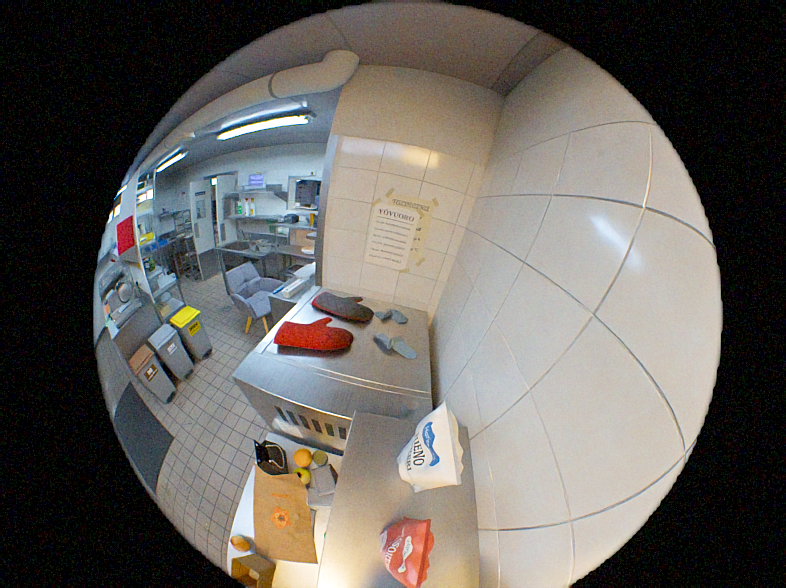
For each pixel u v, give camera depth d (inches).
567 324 7.96
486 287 19.05
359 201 29.40
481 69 11.30
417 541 4.66
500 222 17.89
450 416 8.92
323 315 30.00
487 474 10.06
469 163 24.52
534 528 4.38
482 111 18.67
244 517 11.03
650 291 3.42
